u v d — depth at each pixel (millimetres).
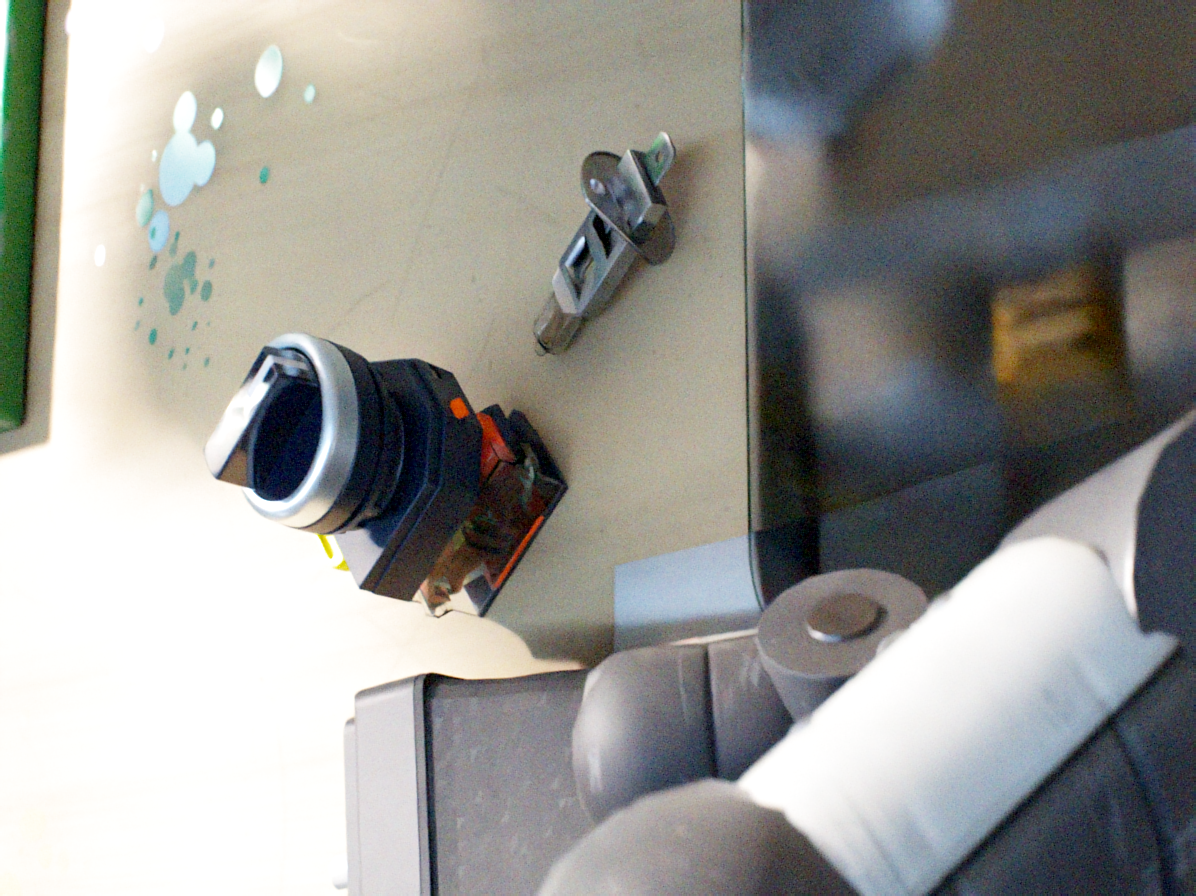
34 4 512
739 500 347
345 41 436
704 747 186
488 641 382
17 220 499
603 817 190
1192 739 121
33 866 466
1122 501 127
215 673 433
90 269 487
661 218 364
